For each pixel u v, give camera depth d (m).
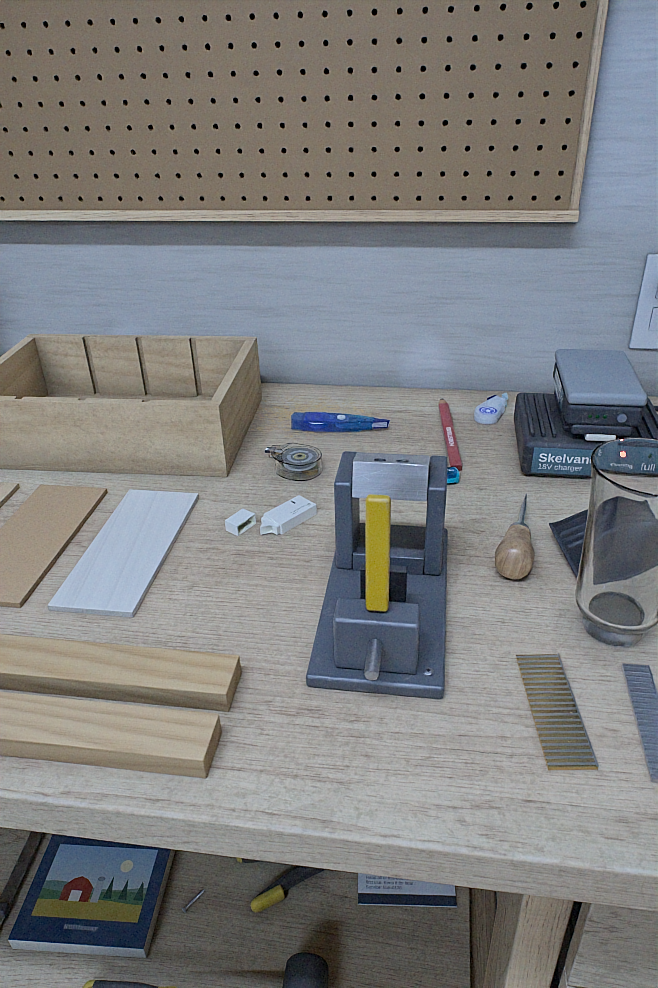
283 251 0.907
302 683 0.538
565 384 0.746
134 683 0.517
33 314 1.003
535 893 0.436
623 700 0.516
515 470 0.786
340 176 0.825
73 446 0.792
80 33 0.787
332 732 0.499
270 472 0.797
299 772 0.473
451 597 0.614
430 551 0.606
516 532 0.643
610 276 0.865
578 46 0.727
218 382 0.940
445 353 0.946
